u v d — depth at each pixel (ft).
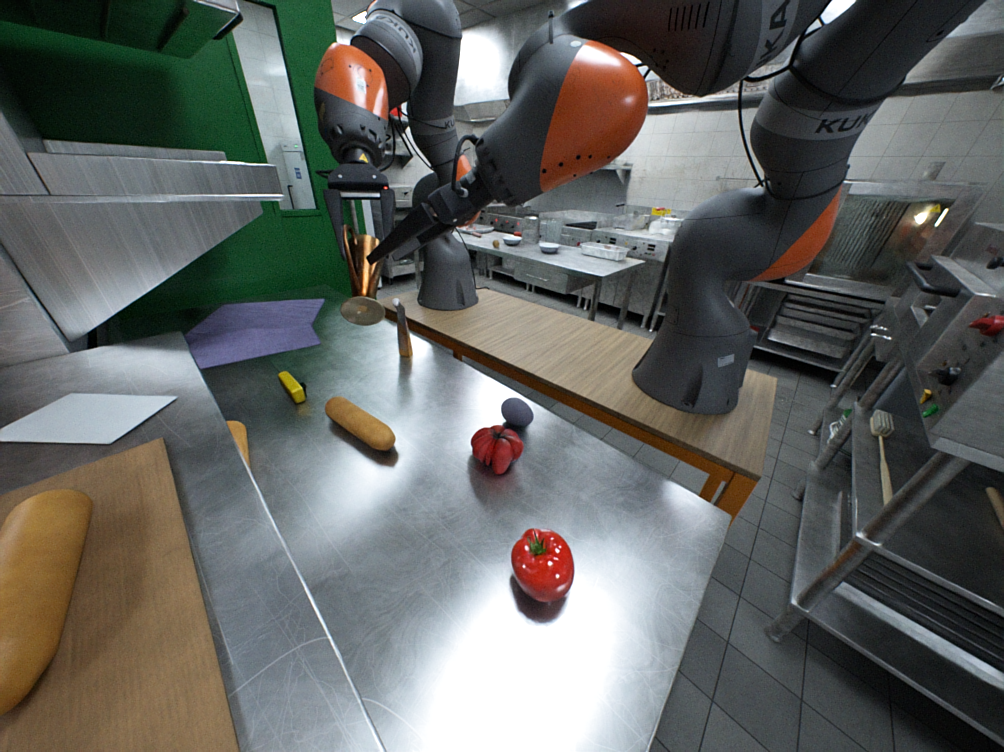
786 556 4.645
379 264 1.798
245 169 2.433
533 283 7.308
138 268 2.299
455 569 1.501
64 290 2.108
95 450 1.425
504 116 1.312
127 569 1.011
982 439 2.197
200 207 2.407
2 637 0.741
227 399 2.491
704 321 2.226
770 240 1.891
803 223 1.787
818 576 3.271
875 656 3.121
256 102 10.576
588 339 3.432
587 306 13.206
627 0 1.181
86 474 1.300
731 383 2.377
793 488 5.691
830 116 1.417
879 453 3.803
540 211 15.128
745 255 1.974
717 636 3.793
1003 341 2.056
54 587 0.861
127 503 1.199
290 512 1.711
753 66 1.191
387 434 2.040
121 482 1.274
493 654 1.245
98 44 3.096
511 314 3.947
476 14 9.973
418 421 2.365
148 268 2.333
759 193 1.936
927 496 2.523
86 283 2.161
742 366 2.639
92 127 3.239
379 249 1.567
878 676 3.561
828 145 1.502
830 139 1.482
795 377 8.993
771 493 5.576
